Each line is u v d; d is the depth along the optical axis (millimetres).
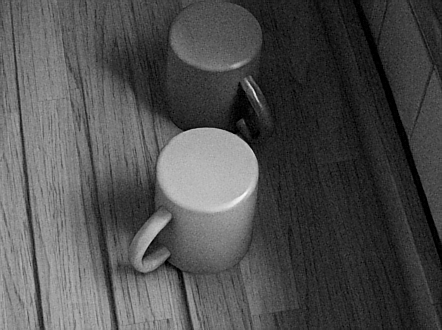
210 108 925
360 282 889
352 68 962
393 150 902
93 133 958
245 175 828
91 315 861
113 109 973
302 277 890
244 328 862
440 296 829
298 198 931
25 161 940
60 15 1034
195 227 829
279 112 980
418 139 874
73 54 1009
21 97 976
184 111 941
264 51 1019
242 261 895
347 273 894
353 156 958
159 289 877
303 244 907
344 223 920
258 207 924
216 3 922
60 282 876
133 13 1039
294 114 980
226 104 923
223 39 900
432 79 823
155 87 989
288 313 871
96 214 919
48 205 915
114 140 955
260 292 880
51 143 950
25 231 906
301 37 1030
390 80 930
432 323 829
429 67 826
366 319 871
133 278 882
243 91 909
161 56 1009
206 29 905
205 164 831
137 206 919
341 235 913
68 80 993
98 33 1021
